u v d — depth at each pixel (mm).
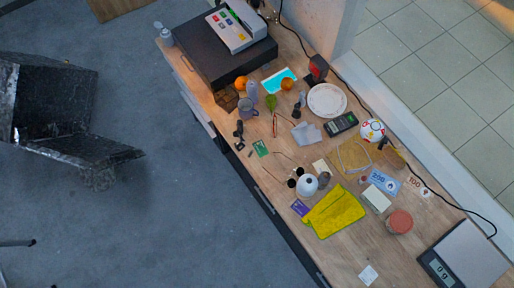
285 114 1728
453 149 2703
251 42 1731
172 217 2457
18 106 1992
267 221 2458
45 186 2529
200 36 1775
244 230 2431
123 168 2596
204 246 2383
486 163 2660
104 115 2770
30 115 2098
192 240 2397
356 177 1604
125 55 3005
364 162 1631
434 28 3185
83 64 2962
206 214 2471
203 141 2694
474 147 2713
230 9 1754
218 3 1901
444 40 3131
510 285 1425
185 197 2517
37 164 2596
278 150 1651
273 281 2301
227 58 1723
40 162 2602
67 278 2282
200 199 2513
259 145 1658
